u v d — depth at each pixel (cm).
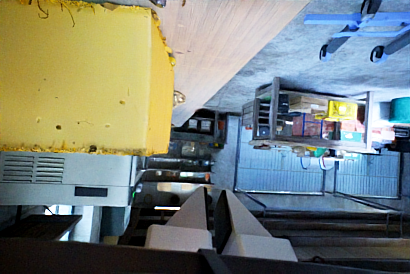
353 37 167.9
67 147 15.1
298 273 6.9
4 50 15.0
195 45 20.7
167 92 23.9
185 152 603.9
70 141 15.1
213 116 612.5
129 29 15.2
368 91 298.3
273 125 266.4
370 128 294.6
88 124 15.2
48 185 72.8
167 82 23.6
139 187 92.3
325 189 689.6
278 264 6.9
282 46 190.7
